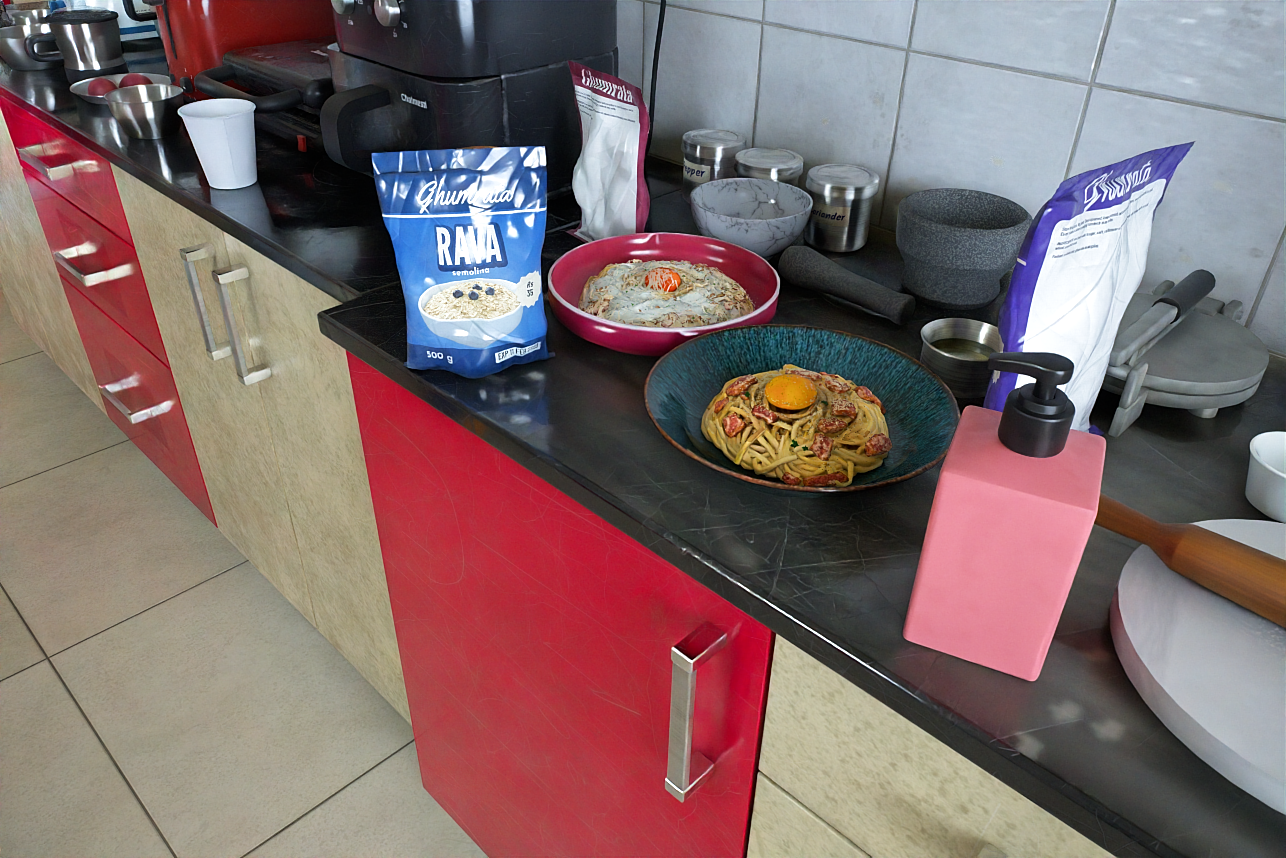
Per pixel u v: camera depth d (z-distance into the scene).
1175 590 0.559
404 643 1.166
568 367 0.833
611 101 0.958
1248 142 0.830
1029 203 0.989
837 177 1.036
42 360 2.544
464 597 0.981
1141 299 0.880
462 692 1.090
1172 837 0.459
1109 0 0.864
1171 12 0.833
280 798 1.441
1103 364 0.682
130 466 2.148
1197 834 0.461
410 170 0.730
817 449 0.678
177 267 1.382
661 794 0.840
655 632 0.743
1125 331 0.761
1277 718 0.481
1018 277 0.601
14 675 1.633
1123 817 0.468
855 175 1.042
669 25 1.236
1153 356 0.787
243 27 1.454
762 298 0.918
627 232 1.005
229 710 1.578
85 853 1.360
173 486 2.088
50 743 1.517
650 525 0.654
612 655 0.806
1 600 1.784
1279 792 0.452
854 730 0.616
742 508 0.669
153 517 1.997
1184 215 0.888
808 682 0.631
